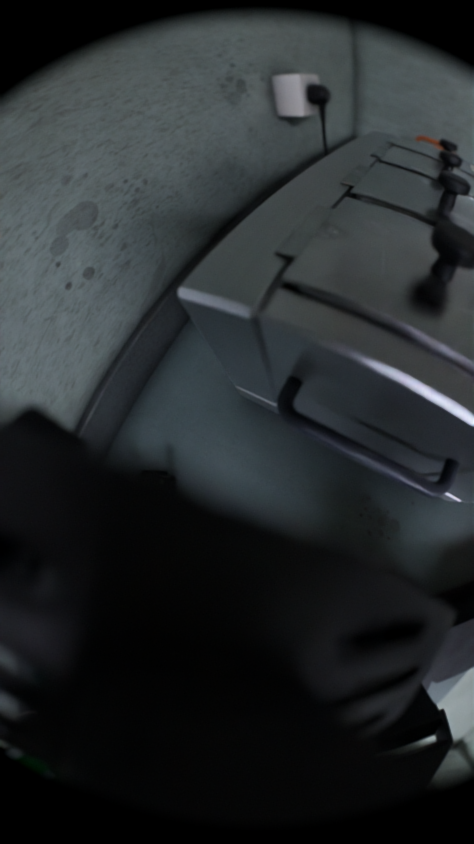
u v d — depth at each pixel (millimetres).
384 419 126
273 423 265
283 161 278
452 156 92
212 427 274
